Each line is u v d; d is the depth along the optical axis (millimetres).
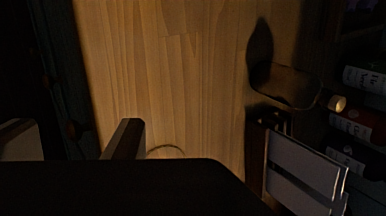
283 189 339
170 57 254
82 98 391
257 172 356
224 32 278
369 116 386
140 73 244
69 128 347
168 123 280
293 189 323
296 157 303
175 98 274
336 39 345
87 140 456
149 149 278
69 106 616
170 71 260
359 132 394
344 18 372
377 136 374
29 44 934
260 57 319
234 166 365
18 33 907
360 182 551
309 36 354
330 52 393
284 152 316
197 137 309
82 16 202
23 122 103
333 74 418
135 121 107
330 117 427
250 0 282
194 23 255
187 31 254
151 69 248
